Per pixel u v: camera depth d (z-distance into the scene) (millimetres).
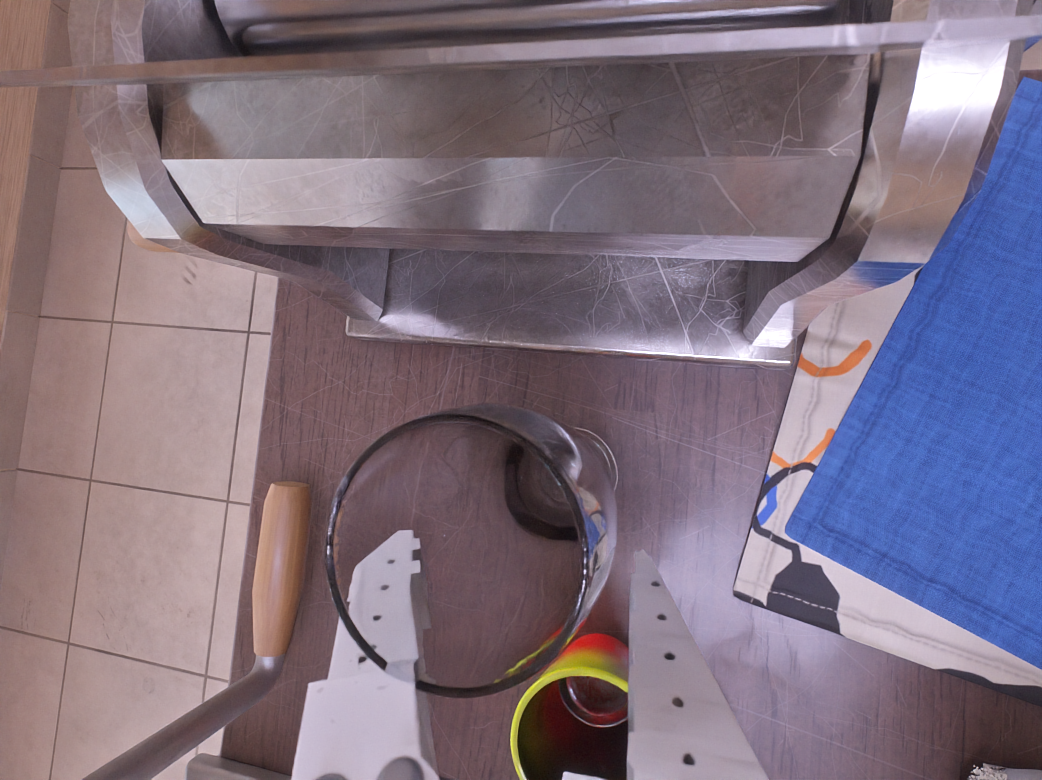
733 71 105
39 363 1475
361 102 122
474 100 116
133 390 1403
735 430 232
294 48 150
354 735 84
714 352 225
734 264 226
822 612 219
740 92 105
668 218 119
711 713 94
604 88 110
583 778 79
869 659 216
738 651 226
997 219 214
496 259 248
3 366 1412
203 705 213
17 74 71
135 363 1408
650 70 108
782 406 229
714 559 231
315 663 266
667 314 230
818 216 111
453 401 260
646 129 109
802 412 225
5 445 1432
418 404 264
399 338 256
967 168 96
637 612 117
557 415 249
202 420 1353
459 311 250
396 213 133
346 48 148
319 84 124
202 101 131
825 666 219
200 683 1304
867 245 109
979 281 214
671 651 107
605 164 112
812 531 220
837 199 108
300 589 249
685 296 229
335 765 80
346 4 138
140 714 1333
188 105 132
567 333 238
